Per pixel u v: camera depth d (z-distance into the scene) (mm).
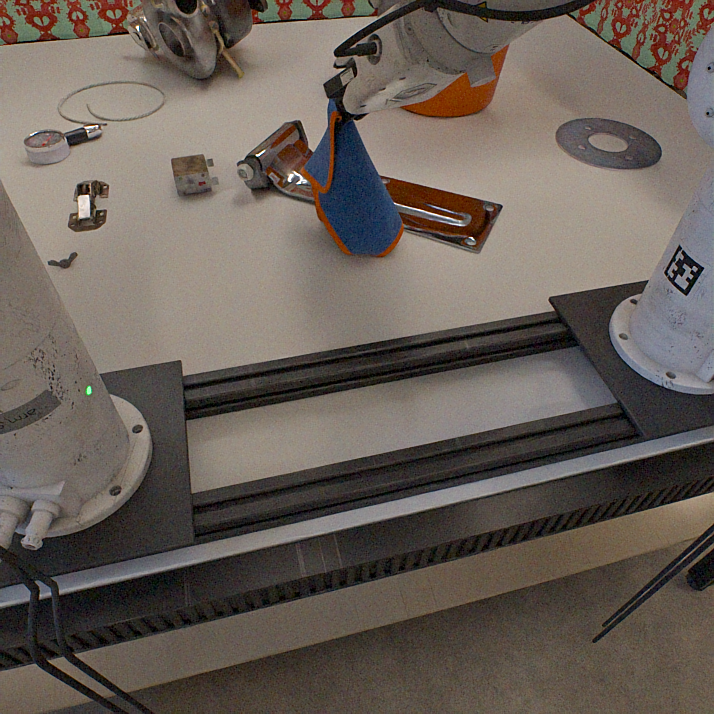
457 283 648
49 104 924
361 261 671
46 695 781
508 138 875
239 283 641
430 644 1052
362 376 539
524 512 467
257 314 609
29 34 1098
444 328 600
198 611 436
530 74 1038
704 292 446
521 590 1121
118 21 1125
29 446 349
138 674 802
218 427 512
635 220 739
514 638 1062
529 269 668
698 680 1017
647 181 803
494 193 772
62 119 890
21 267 291
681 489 509
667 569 605
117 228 704
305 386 529
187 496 427
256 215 727
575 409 534
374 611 867
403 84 452
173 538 405
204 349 574
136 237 693
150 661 814
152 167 799
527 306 626
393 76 433
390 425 518
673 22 998
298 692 995
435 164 819
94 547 399
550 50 1119
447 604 876
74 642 414
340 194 618
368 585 893
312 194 743
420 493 469
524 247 695
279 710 976
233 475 480
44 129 868
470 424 520
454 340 555
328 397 537
